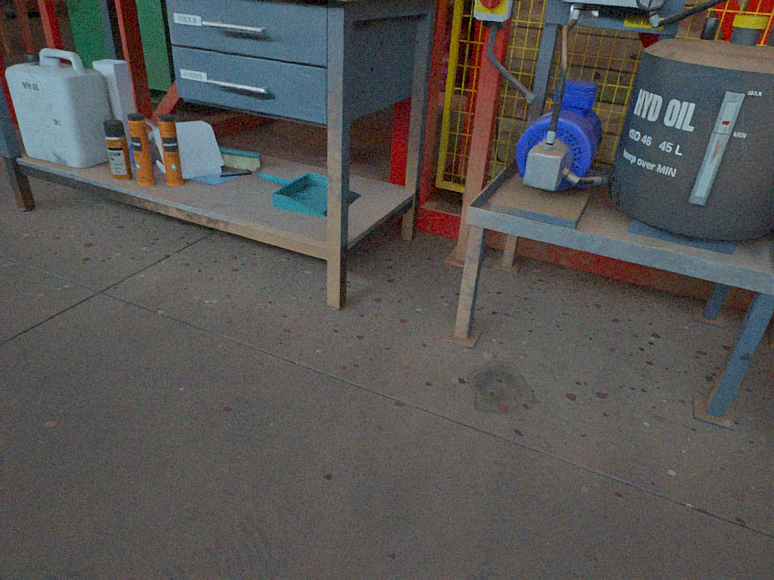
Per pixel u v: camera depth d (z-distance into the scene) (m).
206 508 1.074
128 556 0.980
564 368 1.522
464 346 1.577
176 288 1.759
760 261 1.323
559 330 1.682
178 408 1.302
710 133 1.181
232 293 1.753
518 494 1.147
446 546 1.034
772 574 1.025
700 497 1.168
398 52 1.699
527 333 1.658
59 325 1.554
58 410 1.274
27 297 1.665
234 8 1.405
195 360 1.457
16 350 1.449
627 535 1.078
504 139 2.297
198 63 1.524
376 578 0.973
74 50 5.429
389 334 1.611
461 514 1.097
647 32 1.505
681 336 1.694
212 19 1.446
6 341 1.485
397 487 1.144
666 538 1.077
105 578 0.944
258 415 1.298
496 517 1.096
